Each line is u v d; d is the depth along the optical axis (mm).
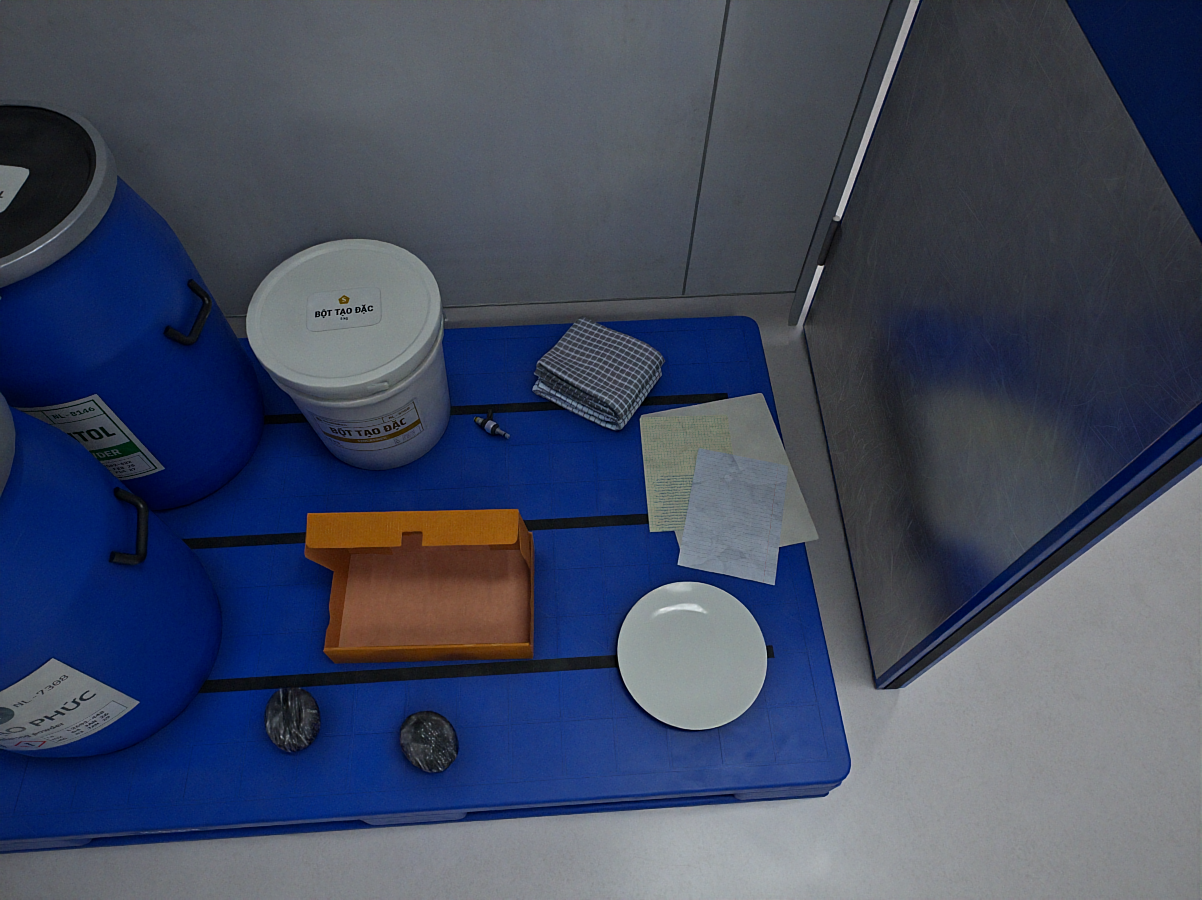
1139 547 1412
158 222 1025
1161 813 1196
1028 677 1295
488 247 1415
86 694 900
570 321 1598
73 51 1063
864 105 1210
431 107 1169
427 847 1164
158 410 1067
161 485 1175
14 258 830
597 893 1137
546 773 1075
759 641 1147
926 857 1163
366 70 1113
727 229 1415
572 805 1174
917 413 1098
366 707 1116
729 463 1314
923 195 1065
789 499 1284
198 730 1099
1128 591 1371
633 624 1162
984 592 930
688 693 1123
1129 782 1217
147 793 1058
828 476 1478
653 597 1180
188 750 1085
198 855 1156
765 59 1138
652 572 1220
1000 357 881
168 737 1094
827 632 1330
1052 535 794
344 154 1229
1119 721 1262
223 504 1271
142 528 903
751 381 1400
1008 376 866
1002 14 862
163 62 1084
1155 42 641
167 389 1058
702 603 1184
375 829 1175
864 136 1952
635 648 1149
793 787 1081
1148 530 1429
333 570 1133
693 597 1187
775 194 1353
